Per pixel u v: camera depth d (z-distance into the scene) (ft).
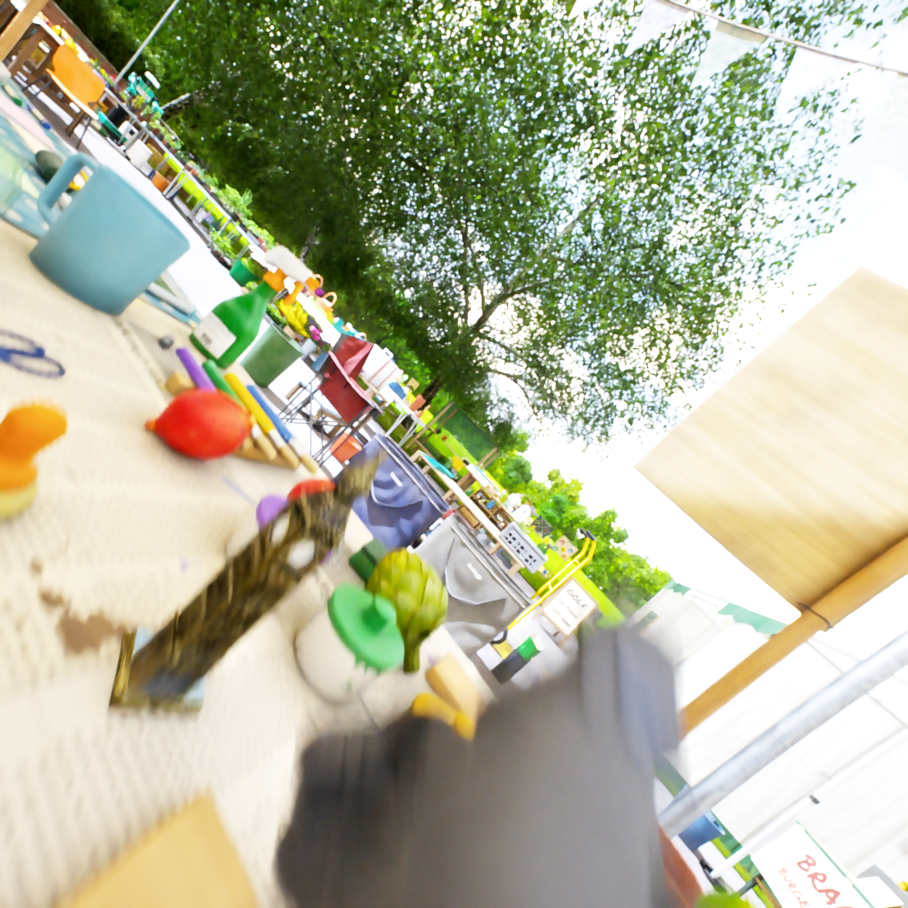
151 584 0.876
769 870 9.489
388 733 0.198
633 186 18.166
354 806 0.218
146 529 0.980
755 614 16.073
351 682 1.009
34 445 0.702
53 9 36.078
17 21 7.313
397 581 1.340
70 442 1.004
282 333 11.972
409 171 33.934
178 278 13.537
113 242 1.537
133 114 27.177
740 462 3.298
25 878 0.488
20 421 0.677
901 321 3.182
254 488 1.556
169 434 1.250
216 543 1.142
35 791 0.536
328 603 1.072
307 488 1.456
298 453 1.937
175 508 1.117
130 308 1.930
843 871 8.625
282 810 0.742
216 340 2.202
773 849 9.750
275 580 0.692
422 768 0.186
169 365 1.787
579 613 17.217
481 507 23.894
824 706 3.618
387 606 1.102
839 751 13.312
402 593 1.309
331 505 0.677
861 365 3.196
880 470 3.056
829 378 3.235
